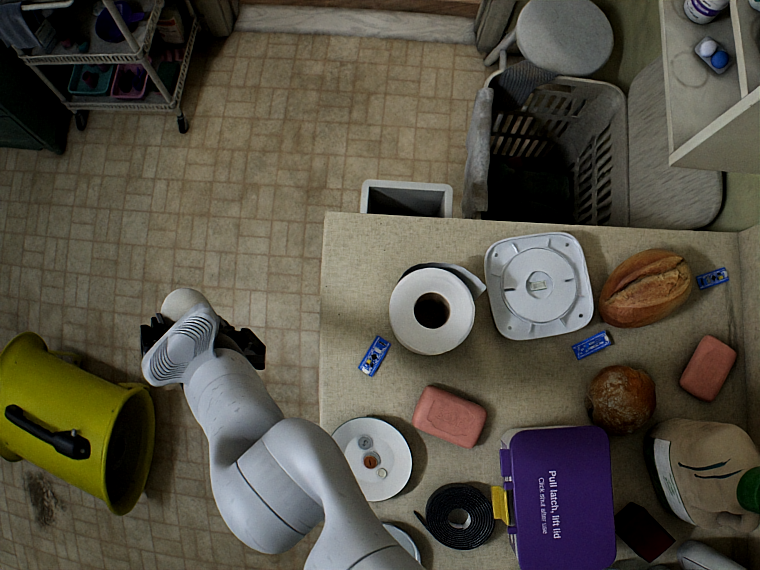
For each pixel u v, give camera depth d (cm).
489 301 83.9
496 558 78.0
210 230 155.7
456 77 191.4
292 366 155.4
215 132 162.2
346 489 34.8
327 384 77.1
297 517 34.0
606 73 178.3
